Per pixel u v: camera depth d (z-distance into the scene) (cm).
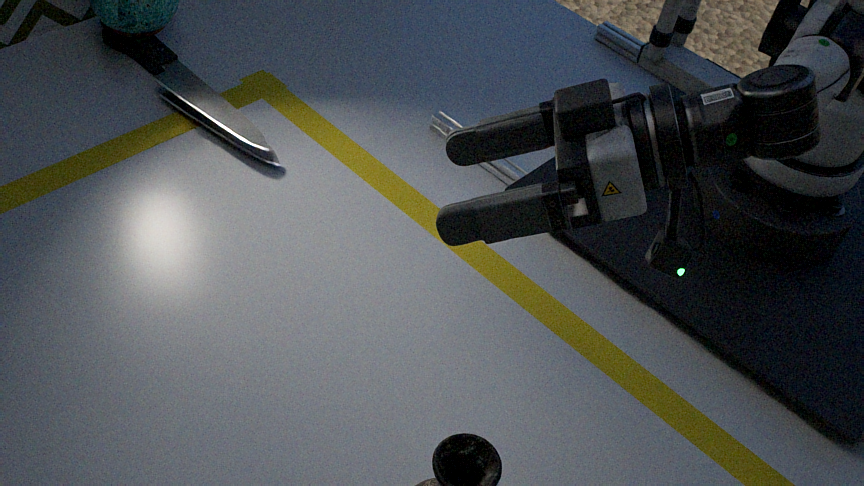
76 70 103.1
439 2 123.2
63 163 92.7
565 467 76.0
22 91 99.4
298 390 77.7
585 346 85.3
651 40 97.9
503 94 110.8
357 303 85.2
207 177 94.1
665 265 64.3
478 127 67.5
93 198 89.9
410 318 84.8
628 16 275.1
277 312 83.2
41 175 91.1
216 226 89.5
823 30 63.7
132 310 81.2
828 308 89.0
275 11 116.5
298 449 73.9
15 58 103.1
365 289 86.5
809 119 57.9
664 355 85.8
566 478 75.3
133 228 87.9
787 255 91.4
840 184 87.6
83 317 80.0
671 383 83.6
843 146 85.3
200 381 77.1
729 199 91.3
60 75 102.1
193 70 106.0
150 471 70.9
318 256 88.6
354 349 81.5
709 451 79.0
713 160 59.9
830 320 88.0
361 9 119.5
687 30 99.9
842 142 84.9
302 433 74.9
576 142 59.8
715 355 86.7
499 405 79.4
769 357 83.7
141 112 99.7
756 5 289.7
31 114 97.1
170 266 85.3
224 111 97.8
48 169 91.8
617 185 58.4
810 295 90.0
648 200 96.6
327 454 73.9
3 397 73.6
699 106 58.9
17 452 70.5
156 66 103.0
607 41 120.5
